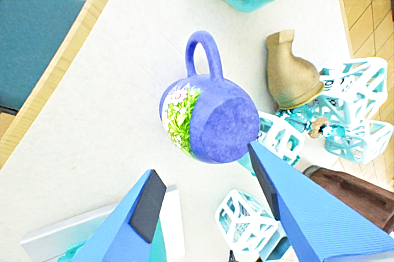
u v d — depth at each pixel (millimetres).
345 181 391
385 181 4090
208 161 133
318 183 415
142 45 177
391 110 2485
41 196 193
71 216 218
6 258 203
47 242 201
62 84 162
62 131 177
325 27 285
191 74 178
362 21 1426
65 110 171
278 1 228
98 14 154
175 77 206
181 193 289
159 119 218
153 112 211
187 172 276
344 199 372
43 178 187
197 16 190
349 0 1268
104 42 163
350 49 339
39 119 165
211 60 124
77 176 201
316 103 352
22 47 343
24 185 182
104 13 155
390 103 2367
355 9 1333
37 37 345
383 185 4168
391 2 1489
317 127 248
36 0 327
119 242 54
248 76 254
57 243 207
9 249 201
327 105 284
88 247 53
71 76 162
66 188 201
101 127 191
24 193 185
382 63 242
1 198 178
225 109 114
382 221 323
